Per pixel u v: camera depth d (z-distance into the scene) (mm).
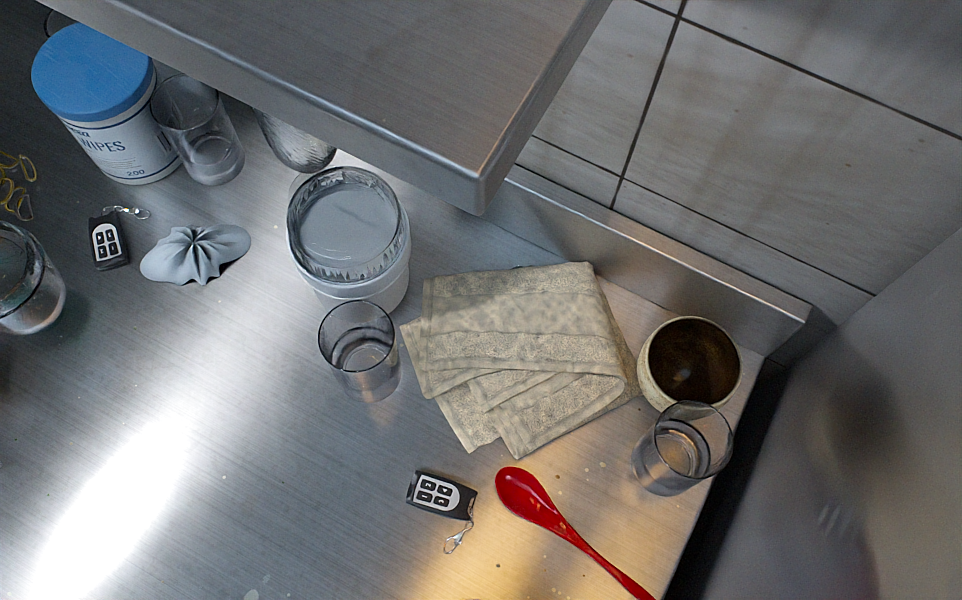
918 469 399
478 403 775
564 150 715
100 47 760
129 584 719
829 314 728
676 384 784
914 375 463
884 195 565
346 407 780
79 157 874
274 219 851
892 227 589
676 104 592
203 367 792
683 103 587
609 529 743
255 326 808
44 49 760
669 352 780
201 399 781
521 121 245
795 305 719
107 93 742
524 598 721
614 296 827
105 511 741
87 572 722
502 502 751
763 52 510
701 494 756
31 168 864
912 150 518
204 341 802
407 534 739
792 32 486
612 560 734
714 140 604
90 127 761
